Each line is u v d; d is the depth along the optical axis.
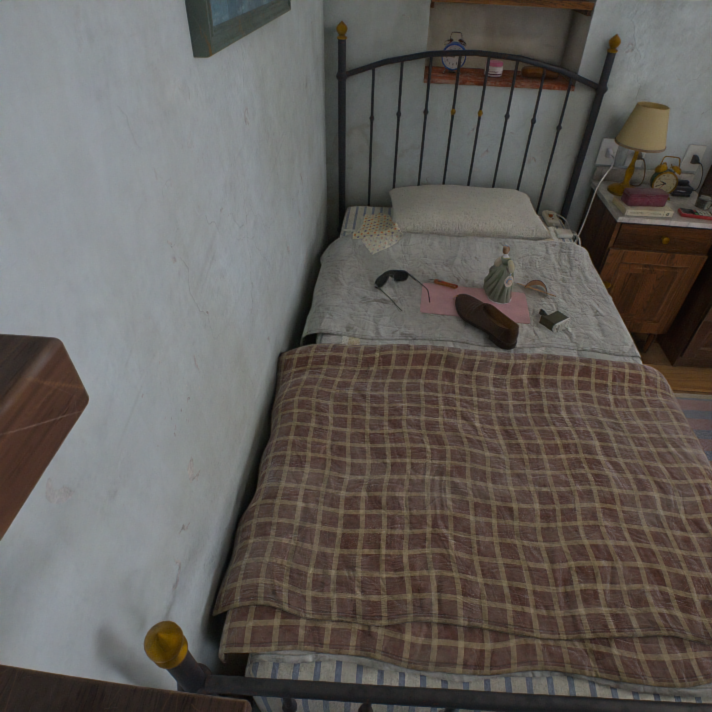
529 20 1.942
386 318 1.530
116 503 0.555
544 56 2.023
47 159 0.400
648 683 0.781
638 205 1.827
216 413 0.896
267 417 1.327
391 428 1.184
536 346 1.437
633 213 1.819
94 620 0.519
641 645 0.827
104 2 0.456
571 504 1.030
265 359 1.262
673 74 1.805
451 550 0.946
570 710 0.565
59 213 0.421
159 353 0.644
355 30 1.813
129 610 0.599
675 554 0.940
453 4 1.930
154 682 0.682
